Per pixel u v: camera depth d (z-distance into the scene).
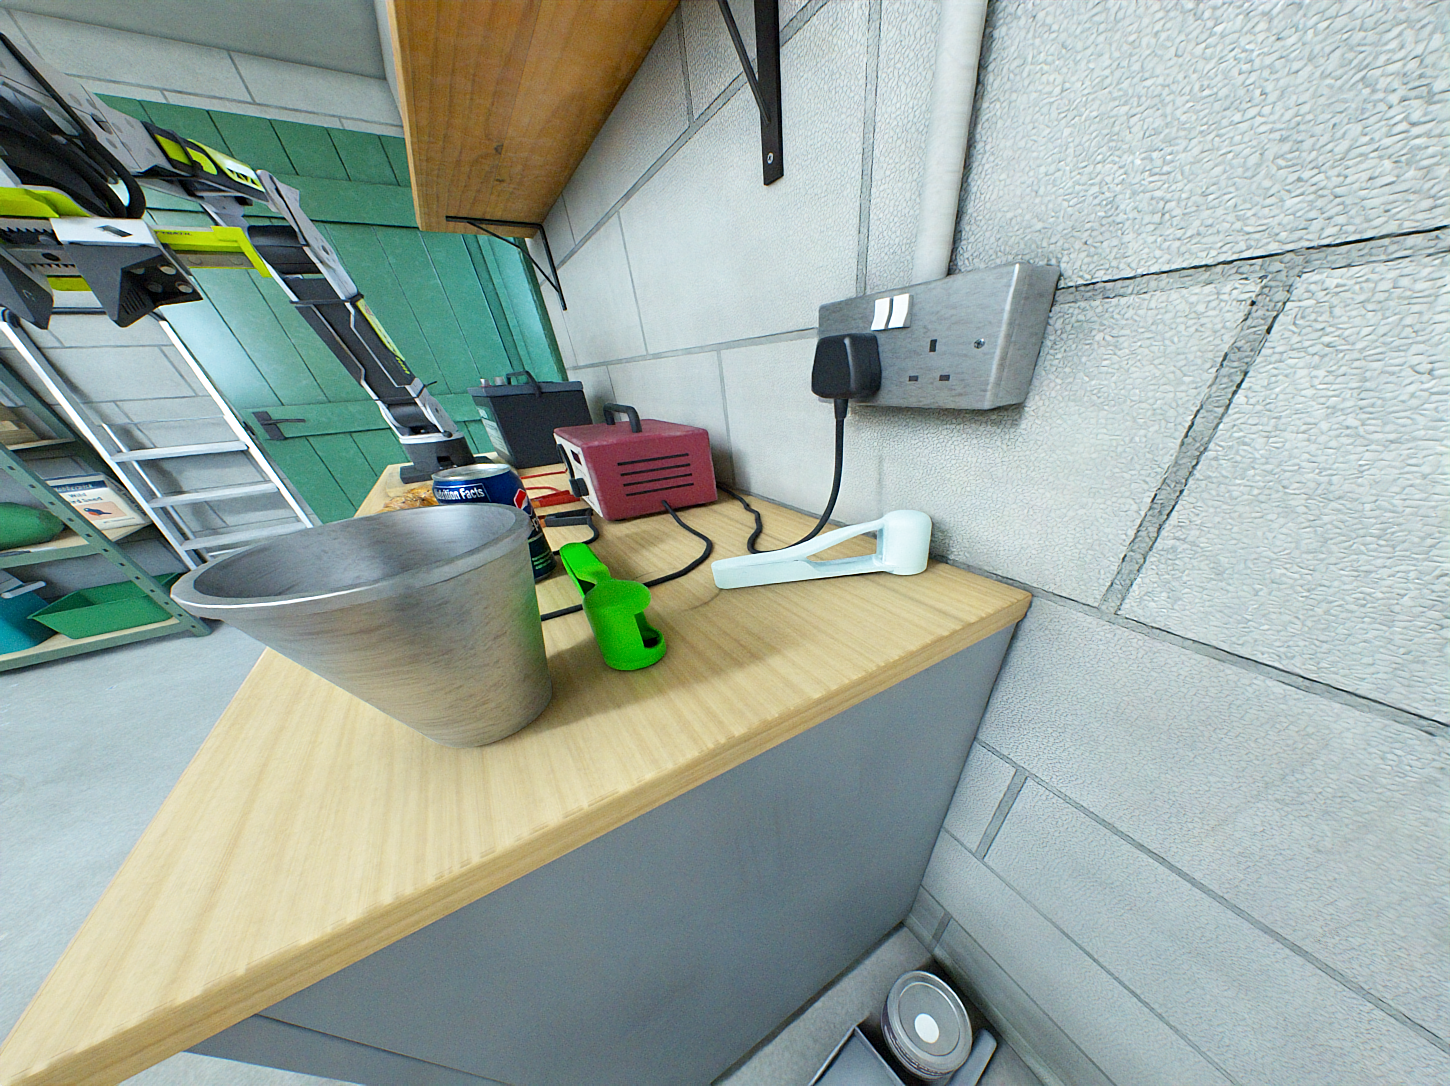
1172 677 0.257
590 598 0.232
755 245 0.397
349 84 1.571
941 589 0.317
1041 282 0.220
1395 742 0.194
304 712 0.234
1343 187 0.152
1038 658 0.325
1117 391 0.226
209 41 1.383
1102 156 0.197
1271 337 0.178
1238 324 0.184
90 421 1.581
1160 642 0.255
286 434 1.567
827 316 0.313
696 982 0.343
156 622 1.748
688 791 0.210
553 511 0.566
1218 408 0.198
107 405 1.635
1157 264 0.196
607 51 0.406
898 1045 0.556
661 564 0.389
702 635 0.280
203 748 0.214
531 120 0.506
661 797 0.194
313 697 0.245
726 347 0.498
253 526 1.999
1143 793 0.300
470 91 0.449
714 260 0.454
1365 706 0.197
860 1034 0.594
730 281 0.446
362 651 0.141
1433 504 0.163
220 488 1.888
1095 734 0.312
